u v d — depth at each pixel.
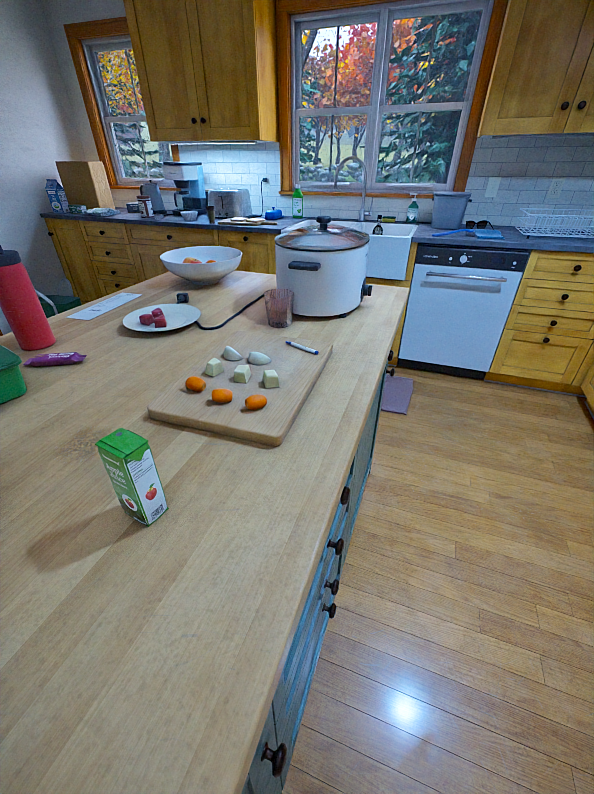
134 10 2.246
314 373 0.708
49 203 3.020
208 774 0.262
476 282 2.128
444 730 0.969
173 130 2.535
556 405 2.245
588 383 2.140
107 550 0.411
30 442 0.568
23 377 0.737
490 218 2.433
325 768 0.909
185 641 0.333
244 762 0.270
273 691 0.322
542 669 1.086
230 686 0.305
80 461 0.532
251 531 0.431
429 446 1.923
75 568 0.393
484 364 2.368
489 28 1.985
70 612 0.355
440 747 0.942
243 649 0.328
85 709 0.293
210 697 0.299
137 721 0.287
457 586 1.292
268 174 2.769
